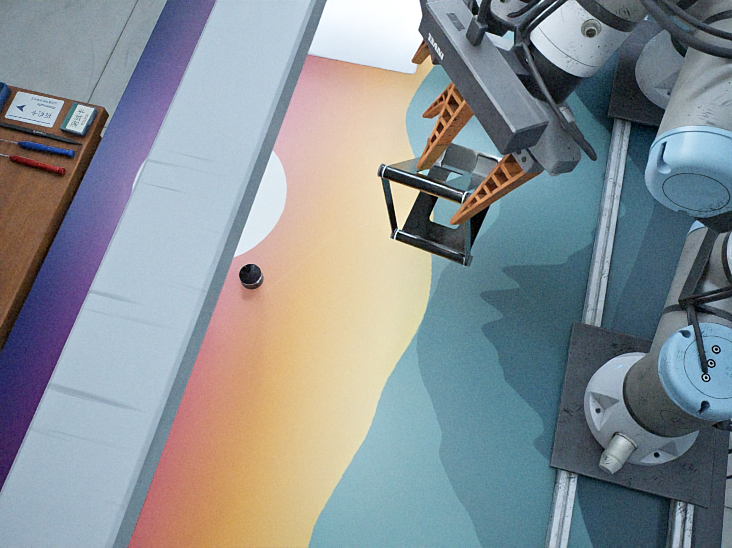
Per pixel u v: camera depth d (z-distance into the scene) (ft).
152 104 3.408
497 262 3.096
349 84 3.445
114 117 3.381
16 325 2.999
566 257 3.103
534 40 1.636
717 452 2.802
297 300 3.035
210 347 2.960
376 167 3.274
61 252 3.123
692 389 2.117
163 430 0.699
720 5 1.455
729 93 1.337
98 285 0.727
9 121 3.891
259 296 3.042
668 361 2.157
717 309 2.246
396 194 3.222
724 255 2.234
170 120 0.801
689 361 2.149
